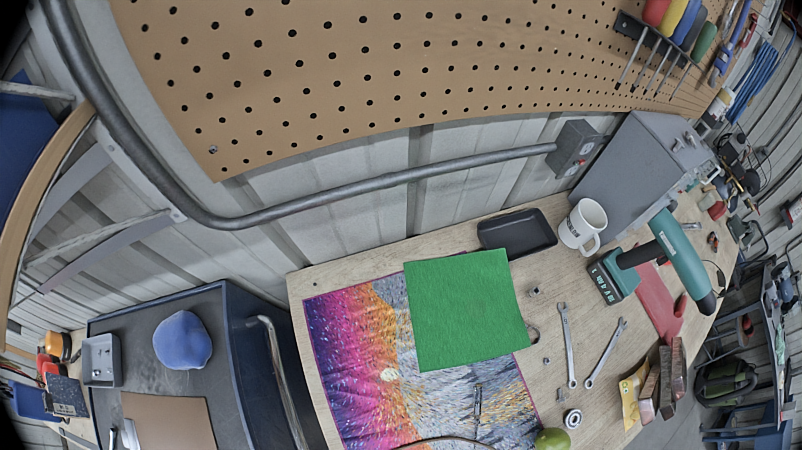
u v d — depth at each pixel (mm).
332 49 146
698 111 422
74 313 215
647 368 335
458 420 328
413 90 202
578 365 369
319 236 392
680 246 252
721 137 741
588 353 380
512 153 349
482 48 180
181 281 339
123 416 172
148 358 266
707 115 442
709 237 541
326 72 160
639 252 343
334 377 359
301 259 471
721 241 535
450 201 443
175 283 335
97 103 69
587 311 426
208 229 273
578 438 290
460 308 428
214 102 137
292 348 557
